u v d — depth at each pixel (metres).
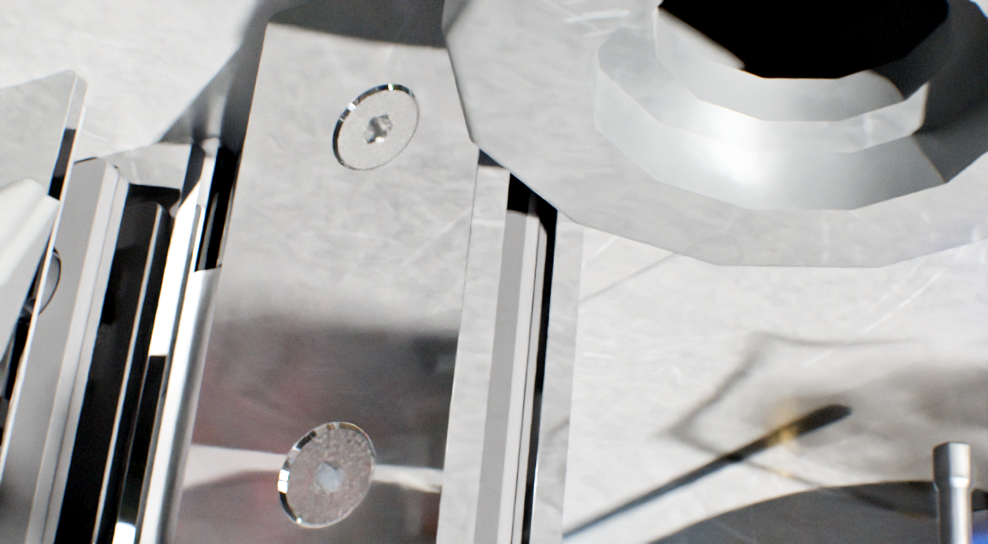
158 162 0.280
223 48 0.258
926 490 0.375
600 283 0.310
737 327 0.319
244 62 0.261
